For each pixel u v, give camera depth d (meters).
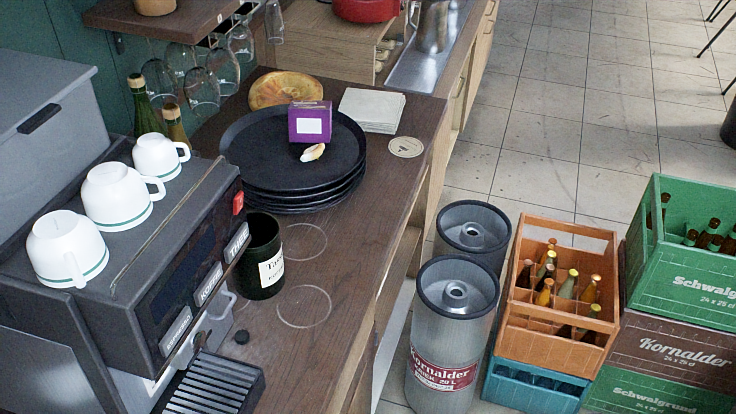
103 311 0.681
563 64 3.847
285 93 1.767
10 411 0.963
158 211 0.781
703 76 3.771
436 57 2.186
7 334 0.770
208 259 0.819
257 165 1.407
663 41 4.127
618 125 3.330
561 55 3.939
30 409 0.927
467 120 3.334
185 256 0.755
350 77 1.971
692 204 1.731
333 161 1.426
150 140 0.811
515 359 1.839
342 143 1.481
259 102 1.684
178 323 0.762
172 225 0.762
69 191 0.790
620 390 1.907
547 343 1.749
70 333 0.717
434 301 1.737
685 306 1.606
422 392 1.898
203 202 0.797
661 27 4.295
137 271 0.703
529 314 1.692
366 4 1.868
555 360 1.788
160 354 0.749
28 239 0.668
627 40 4.127
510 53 3.944
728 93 3.619
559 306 1.919
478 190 2.879
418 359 1.817
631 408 1.947
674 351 1.720
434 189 2.394
